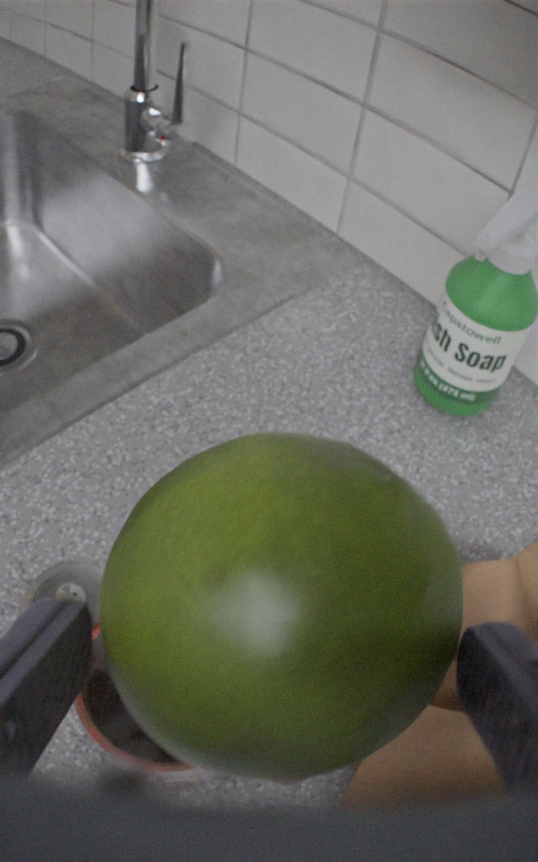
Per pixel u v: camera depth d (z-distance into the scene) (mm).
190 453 467
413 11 431
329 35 504
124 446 465
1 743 79
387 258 603
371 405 511
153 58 595
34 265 820
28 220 866
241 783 338
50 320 764
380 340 554
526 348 534
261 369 521
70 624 116
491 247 357
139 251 693
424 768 296
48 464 449
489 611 379
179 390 500
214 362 520
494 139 451
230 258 593
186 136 627
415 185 533
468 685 120
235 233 616
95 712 304
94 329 761
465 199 503
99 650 299
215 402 497
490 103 435
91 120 733
